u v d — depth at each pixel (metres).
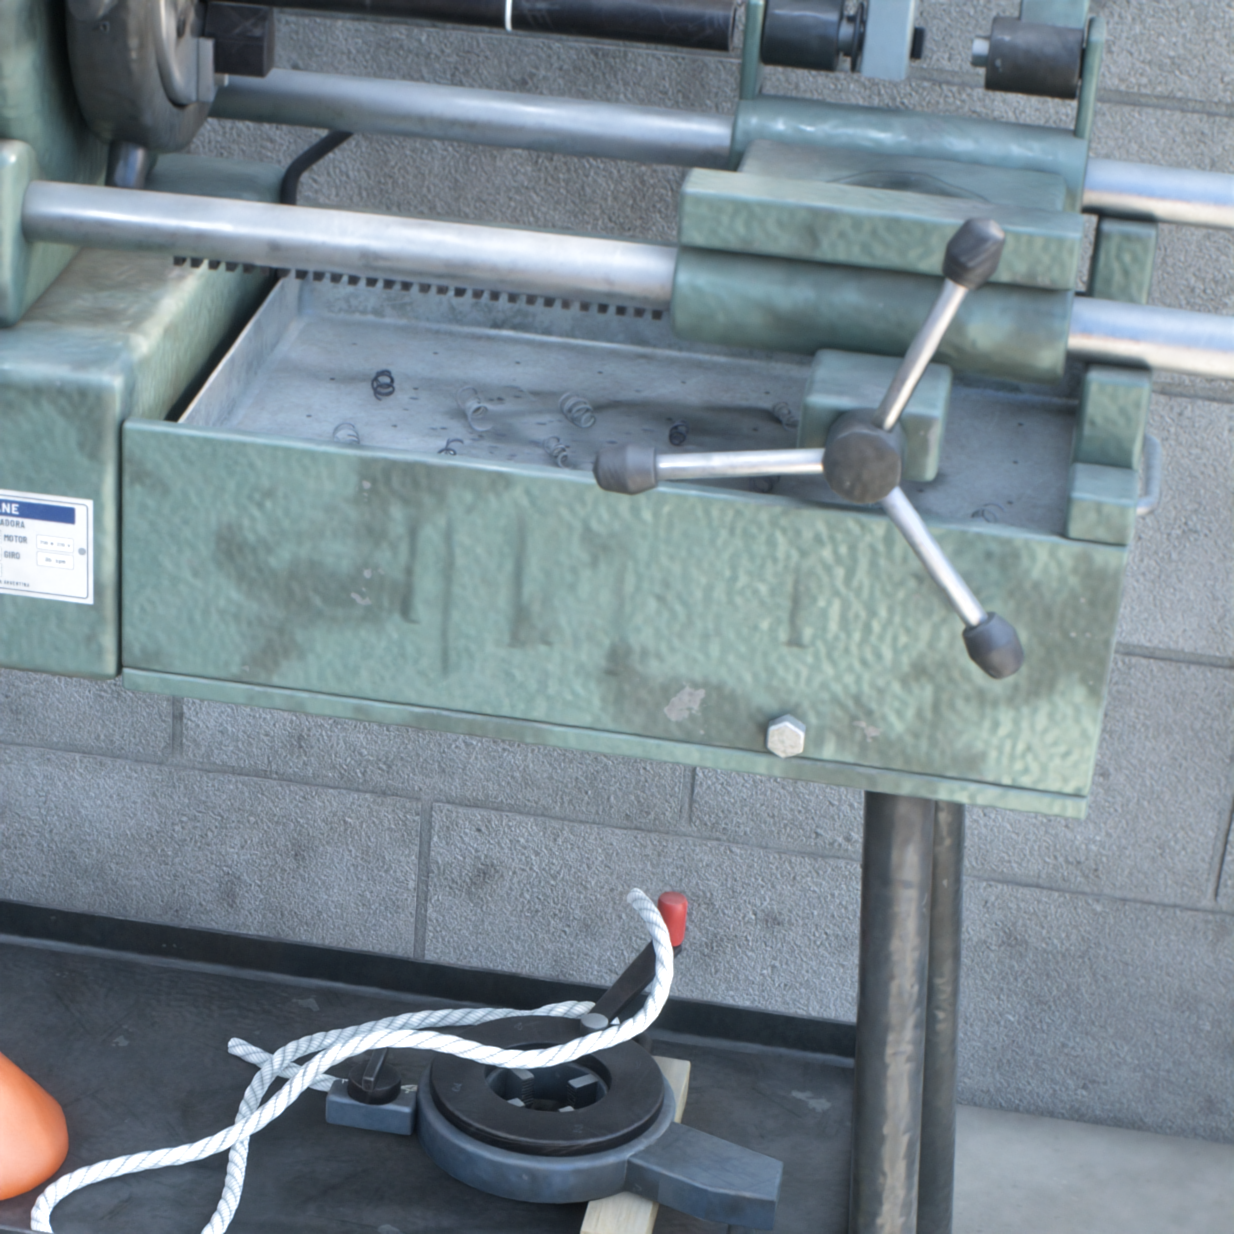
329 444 1.741
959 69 2.240
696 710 1.771
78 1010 2.324
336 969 2.353
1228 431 2.331
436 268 1.731
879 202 1.660
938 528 1.688
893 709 1.746
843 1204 2.162
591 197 2.343
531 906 2.658
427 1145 2.128
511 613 1.765
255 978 2.366
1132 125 2.233
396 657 1.793
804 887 2.596
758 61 1.886
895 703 1.744
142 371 1.783
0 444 1.777
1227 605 2.399
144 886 2.728
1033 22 1.855
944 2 2.218
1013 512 1.860
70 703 2.652
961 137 1.870
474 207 2.366
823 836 2.570
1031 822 2.525
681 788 2.578
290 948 2.352
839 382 1.660
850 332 1.686
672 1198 2.087
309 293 2.063
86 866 2.730
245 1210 2.134
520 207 2.359
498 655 1.780
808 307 1.684
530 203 2.355
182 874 2.714
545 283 1.722
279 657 1.809
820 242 1.664
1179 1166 2.605
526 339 2.047
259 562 1.781
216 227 1.745
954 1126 2.351
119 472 1.777
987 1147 2.618
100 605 1.816
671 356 2.032
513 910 2.664
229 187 2.005
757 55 1.882
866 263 1.665
